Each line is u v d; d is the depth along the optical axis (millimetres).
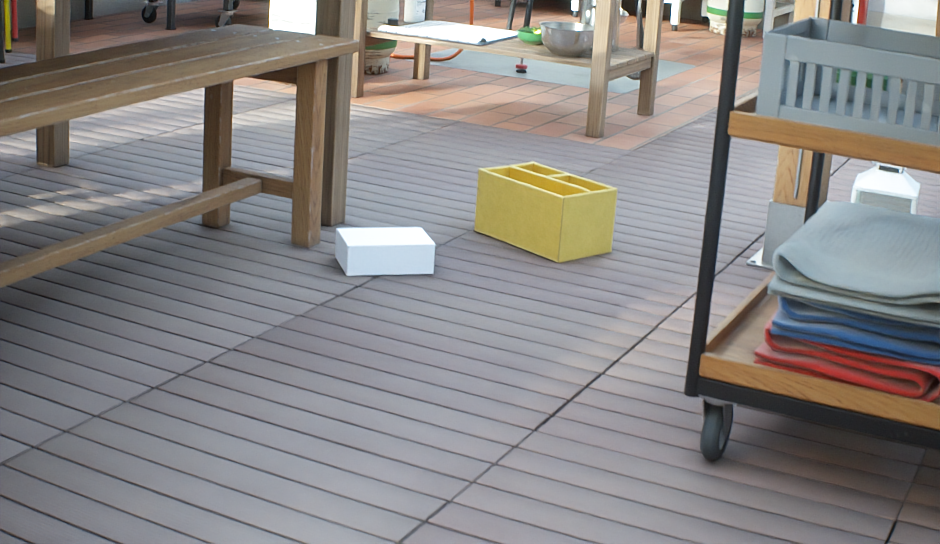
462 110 4736
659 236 3408
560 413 2331
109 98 2357
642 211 3626
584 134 4497
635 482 2094
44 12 3547
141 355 2442
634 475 2118
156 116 4349
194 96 4690
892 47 2170
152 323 2597
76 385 2296
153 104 4527
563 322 2764
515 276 3026
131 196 3435
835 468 2180
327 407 2288
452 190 3696
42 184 3492
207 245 3089
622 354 2618
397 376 2437
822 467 2182
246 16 6640
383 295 2847
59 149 3659
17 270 2436
